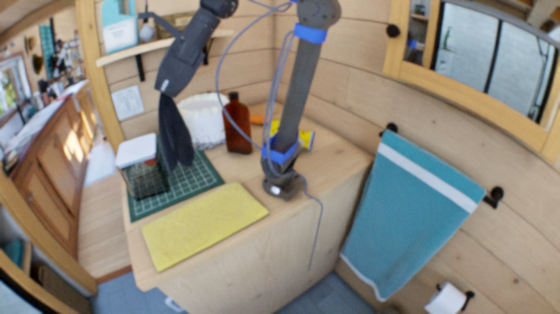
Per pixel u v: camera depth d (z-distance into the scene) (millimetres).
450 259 569
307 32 332
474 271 486
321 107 884
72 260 829
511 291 347
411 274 616
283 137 498
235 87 985
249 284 654
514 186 346
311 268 955
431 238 519
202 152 737
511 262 360
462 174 428
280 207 550
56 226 957
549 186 248
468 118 425
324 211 694
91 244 1240
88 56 500
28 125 1148
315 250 845
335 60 728
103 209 1557
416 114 556
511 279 354
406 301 801
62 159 1382
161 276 374
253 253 562
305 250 777
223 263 502
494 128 370
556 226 223
